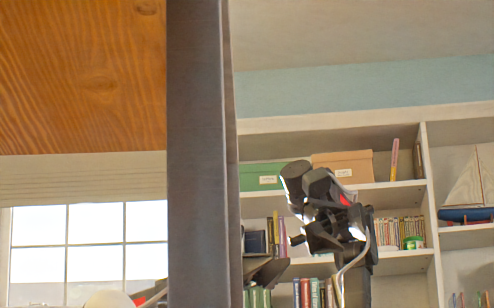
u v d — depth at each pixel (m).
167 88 0.392
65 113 0.906
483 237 3.565
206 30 0.402
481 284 3.629
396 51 4.066
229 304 0.353
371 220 2.046
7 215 4.162
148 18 0.750
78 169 4.027
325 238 1.678
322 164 3.697
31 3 0.725
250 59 4.104
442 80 4.072
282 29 3.877
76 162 4.043
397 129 3.734
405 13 3.778
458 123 3.700
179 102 0.388
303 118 3.714
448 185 3.832
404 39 3.971
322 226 1.735
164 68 0.826
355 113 3.694
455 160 3.876
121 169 4.005
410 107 3.676
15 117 0.913
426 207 3.612
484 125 3.727
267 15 3.774
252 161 3.983
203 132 0.382
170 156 0.378
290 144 3.840
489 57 4.093
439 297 3.358
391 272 3.658
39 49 0.791
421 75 4.095
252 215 3.827
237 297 0.898
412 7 3.737
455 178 3.841
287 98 4.121
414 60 4.130
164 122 0.929
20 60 0.808
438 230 3.477
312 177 1.720
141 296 1.839
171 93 0.390
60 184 4.016
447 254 3.703
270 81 4.167
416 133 3.776
